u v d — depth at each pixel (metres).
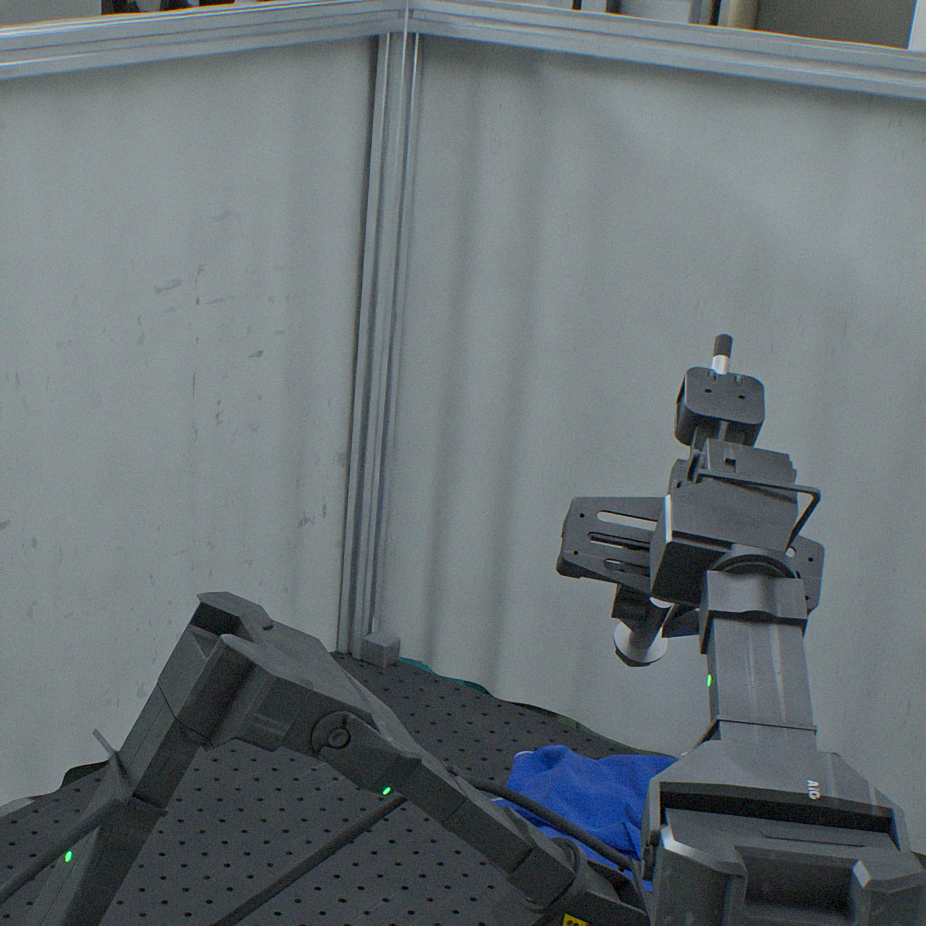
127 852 0.929
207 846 1.542
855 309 1.457
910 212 1.408
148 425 1.573
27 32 1.290
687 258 1.546
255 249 1.611
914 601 1.501
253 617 0.934
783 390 1.519
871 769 1.571
